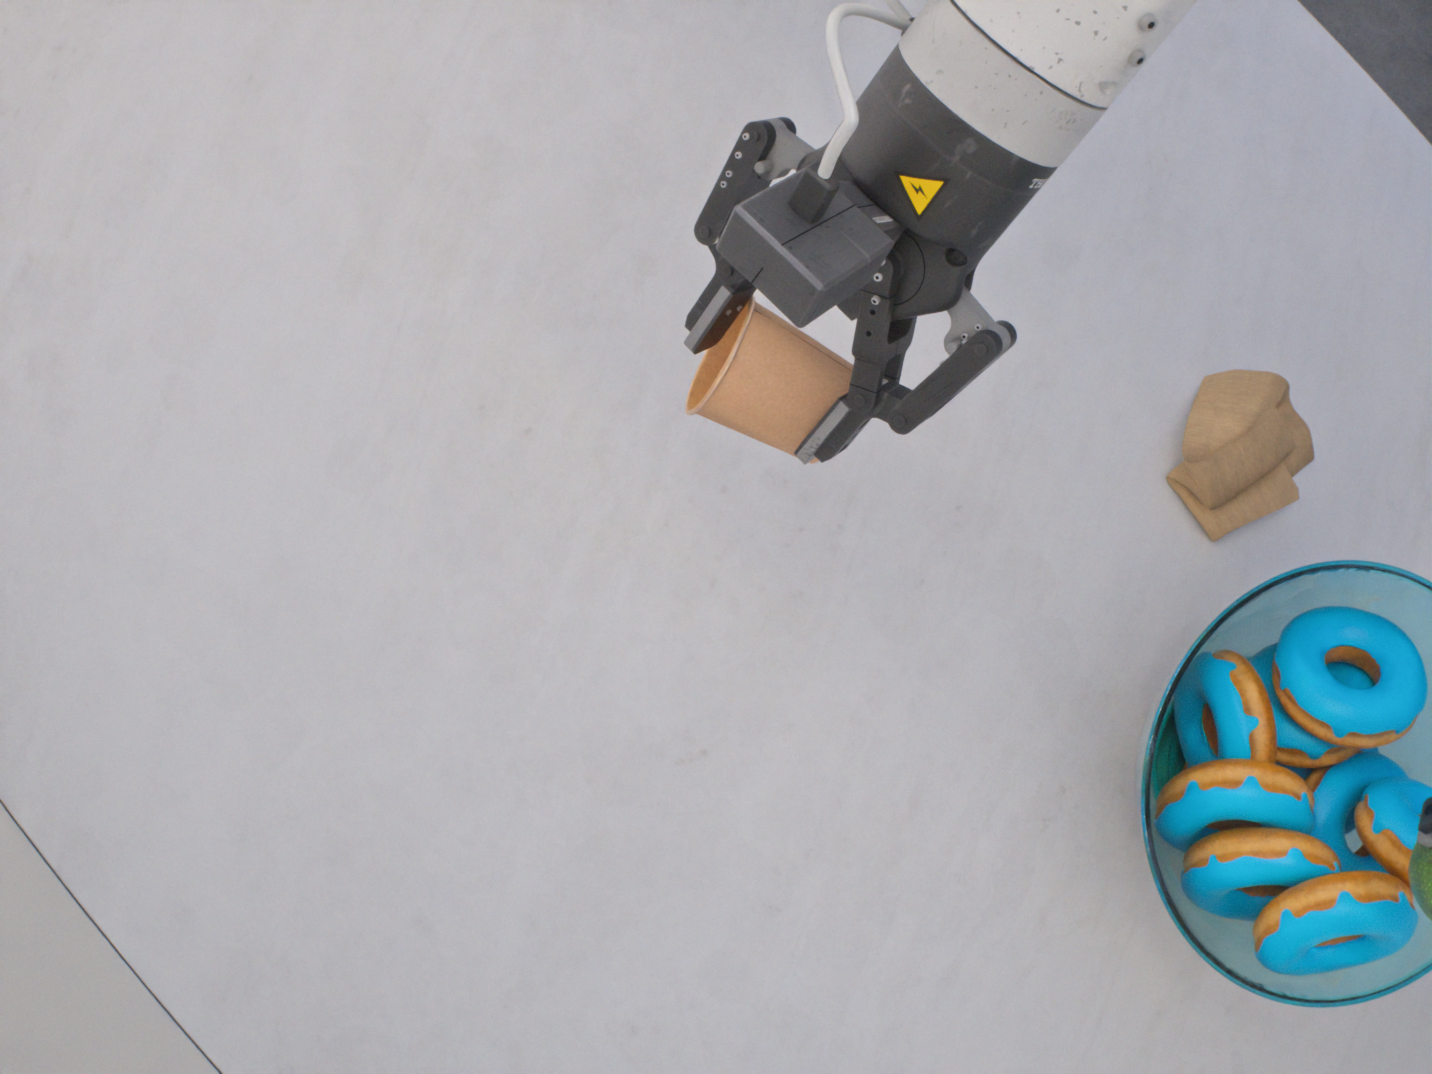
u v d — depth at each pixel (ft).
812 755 2.561
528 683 2.570
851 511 2.594
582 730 2.564
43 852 2.543
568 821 2.552
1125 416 2.607
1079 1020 2.523
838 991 2.528
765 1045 2.521
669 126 2.649
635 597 2.582
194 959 2.529
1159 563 2.587
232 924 2.535
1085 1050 2.518
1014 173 1.327
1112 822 2.551
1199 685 2.267
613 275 2.626
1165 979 2.528
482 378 2.612
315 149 2.647
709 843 2.549
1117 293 2.625
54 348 2.618
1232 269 2.630
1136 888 2.542
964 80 1.261
